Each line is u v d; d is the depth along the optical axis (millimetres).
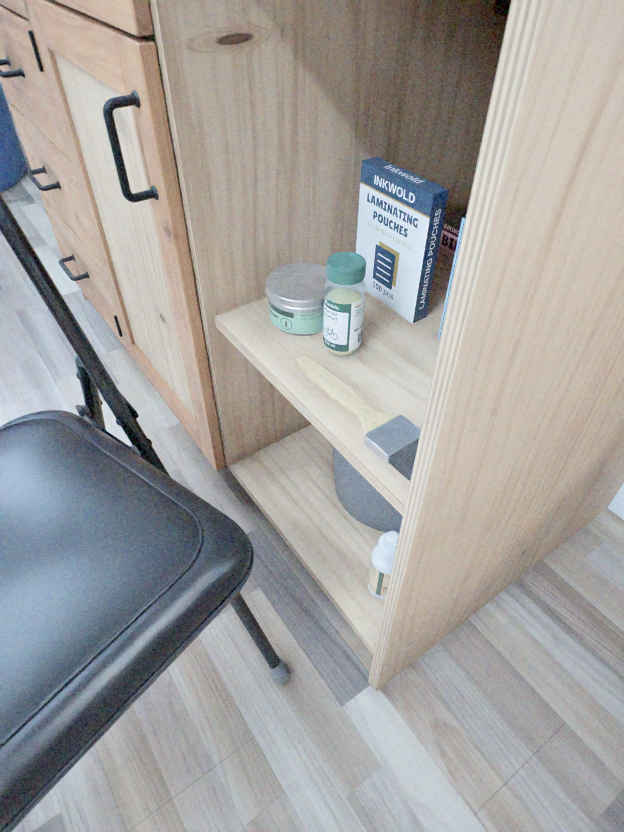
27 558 442
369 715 753
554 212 313
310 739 732
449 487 472
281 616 854
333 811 676
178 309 738
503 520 636
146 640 407
